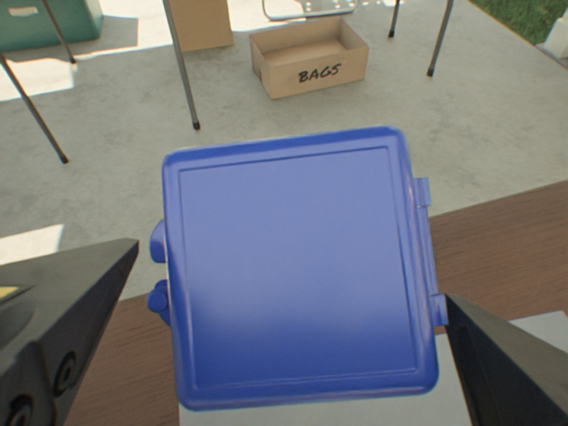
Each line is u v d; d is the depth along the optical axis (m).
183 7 1.874
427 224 0.111
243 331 0.095
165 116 1.694
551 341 0.290
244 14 2.290
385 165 0.097
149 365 0.289
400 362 0.092
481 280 0.324
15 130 1.669
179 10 1.881
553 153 1.466
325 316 0.094
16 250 1.269
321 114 1.665
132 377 0.284
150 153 1.545
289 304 0.095
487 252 0.341
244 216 0.098
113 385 0.281
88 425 0.265
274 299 0.095
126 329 0.307
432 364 0.092
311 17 2.236
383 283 0.094
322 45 1.905
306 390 0.092
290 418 0.263
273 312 0.095
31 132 1.656
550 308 0.306
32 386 0.064
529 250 0.340
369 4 2.316
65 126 1.674
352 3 2.333
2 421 0.055
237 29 2.176
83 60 2.020
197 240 0.098
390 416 0.262
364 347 0.093
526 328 0.296
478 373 0.096
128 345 0.299
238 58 1.979
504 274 0.326
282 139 0.100
